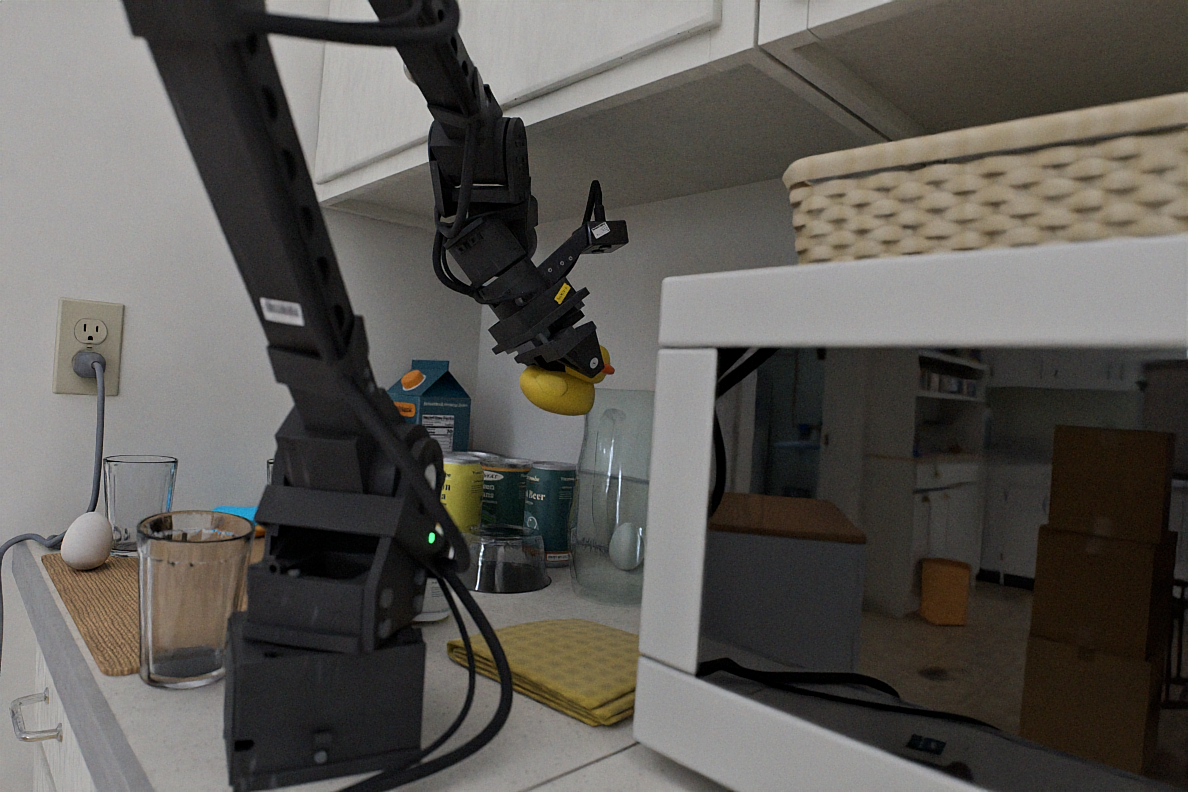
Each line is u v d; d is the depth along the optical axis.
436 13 0.458
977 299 0.284
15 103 0.777
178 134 0.899
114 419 0.863
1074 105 0.574
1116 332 0.249
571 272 1.079
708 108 0.644
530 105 0.666
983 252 0.284
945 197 0.362
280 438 0.393
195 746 0.385
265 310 0.340
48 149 0.802
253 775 0.347
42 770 0.725
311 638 0.367
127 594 0.619
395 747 0.382
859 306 0.320
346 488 0.400
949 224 0.362
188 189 0.911
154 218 0.885
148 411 0.889
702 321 0.383
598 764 0.401
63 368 0.819
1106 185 0.314
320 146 0.983
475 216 0.643
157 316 0.892
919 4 0.420
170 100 0.274
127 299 0.868
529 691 0.485
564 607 0.698
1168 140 0.298
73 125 0.818
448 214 0.648
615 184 0.899
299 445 0.393
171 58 0.263
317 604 0.371
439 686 0.493
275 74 0.291
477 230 0.632
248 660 0.348
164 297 0.897
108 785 0.371
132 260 0.870
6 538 0.789
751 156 0.762
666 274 0.944
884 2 0.422
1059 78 0.530
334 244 1.052
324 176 0.970
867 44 0.507
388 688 0.380
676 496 0.389
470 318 1.225
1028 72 0.526
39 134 0.795
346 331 0.369
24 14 0.777
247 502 0.979
